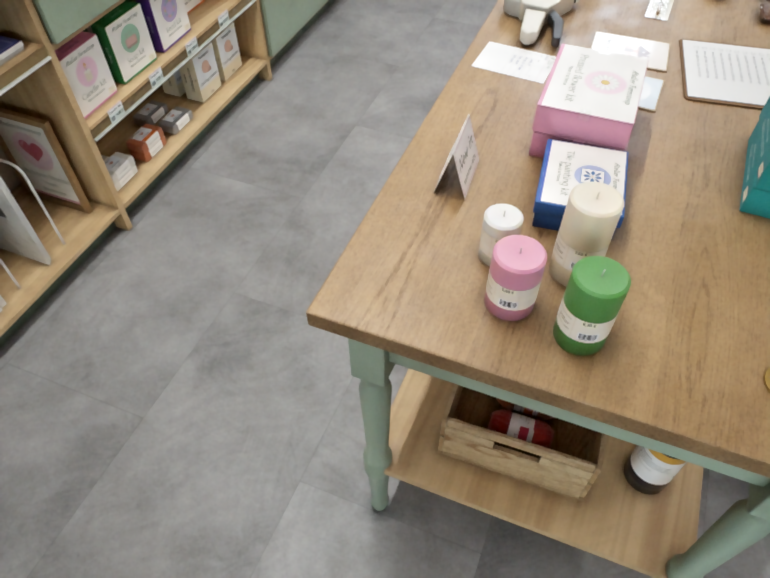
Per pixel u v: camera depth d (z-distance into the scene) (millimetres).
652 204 984
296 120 2484
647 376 784
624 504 1234
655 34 1316
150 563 1415
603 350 809
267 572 1401
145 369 1746
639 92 1005
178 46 2106
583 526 1207
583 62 1063
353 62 2754
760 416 747
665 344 814
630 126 957
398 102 2557
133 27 1919
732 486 1518
